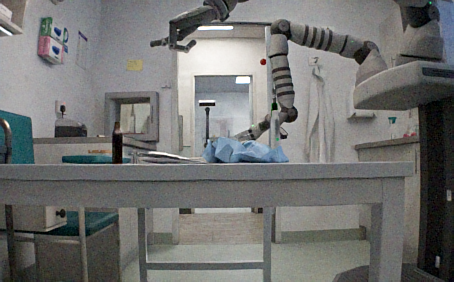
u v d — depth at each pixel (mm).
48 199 472
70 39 2514
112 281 1972
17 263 1744
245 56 5179
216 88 8804
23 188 472
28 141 1729
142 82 3136
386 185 487
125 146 2203
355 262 2377
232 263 1762
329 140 3042
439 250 1159
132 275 2173
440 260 1145
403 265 1419
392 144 2381
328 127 3041
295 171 474
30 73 1942
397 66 1034
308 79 3156
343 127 3145
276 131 951
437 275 1153
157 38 3152
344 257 2531
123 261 2295
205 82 8140
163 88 3136
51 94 2244
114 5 3160
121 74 3136
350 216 3116
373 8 3193
